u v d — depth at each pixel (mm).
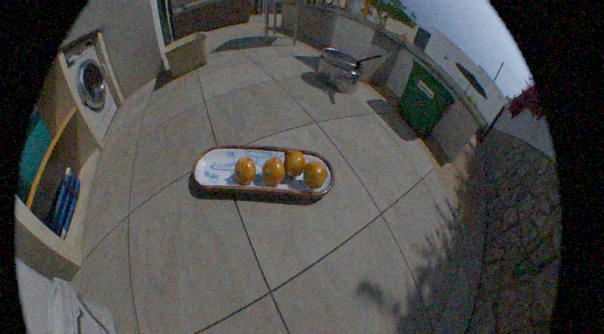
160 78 904
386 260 461
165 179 489
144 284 354
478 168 1146
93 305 211
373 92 949
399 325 388
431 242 509
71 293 119
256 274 413
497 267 341
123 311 305
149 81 908
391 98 992
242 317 370
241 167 432
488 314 269
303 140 607
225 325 358
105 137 599
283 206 490
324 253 451
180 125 606
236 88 744
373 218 511
